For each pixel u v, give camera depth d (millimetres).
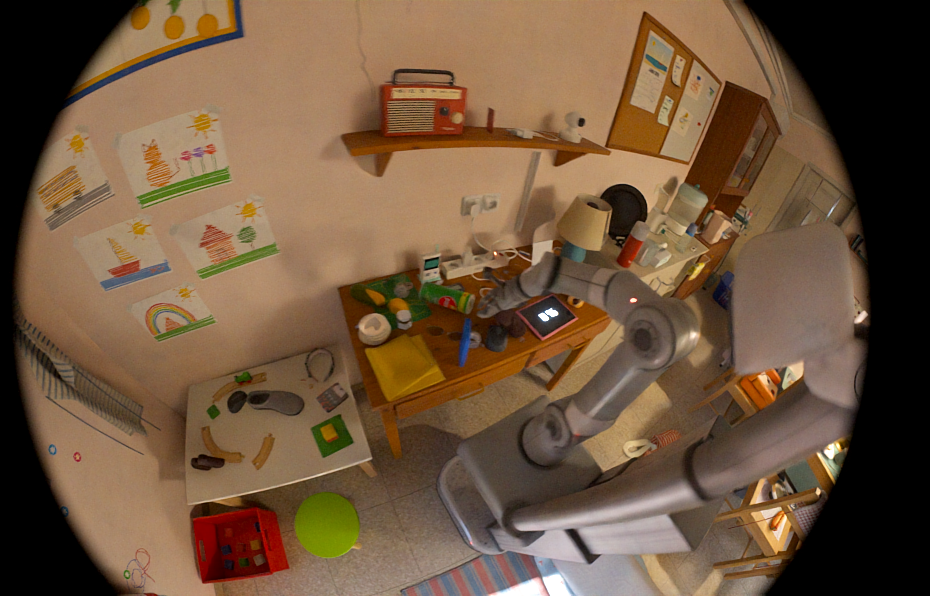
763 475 92
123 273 551
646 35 643
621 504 211
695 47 719
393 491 1218
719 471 121
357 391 1574
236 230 686
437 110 596
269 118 531
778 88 1120
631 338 321
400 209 896
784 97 1232
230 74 412
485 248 1168
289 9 367
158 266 612
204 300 775
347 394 1046
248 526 972
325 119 598
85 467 396
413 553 1021
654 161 1229
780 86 1098
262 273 826
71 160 285
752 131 934
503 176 962
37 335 332
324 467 859
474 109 735
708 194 1364
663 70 777
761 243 95
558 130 892
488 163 898
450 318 951
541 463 590
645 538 264
